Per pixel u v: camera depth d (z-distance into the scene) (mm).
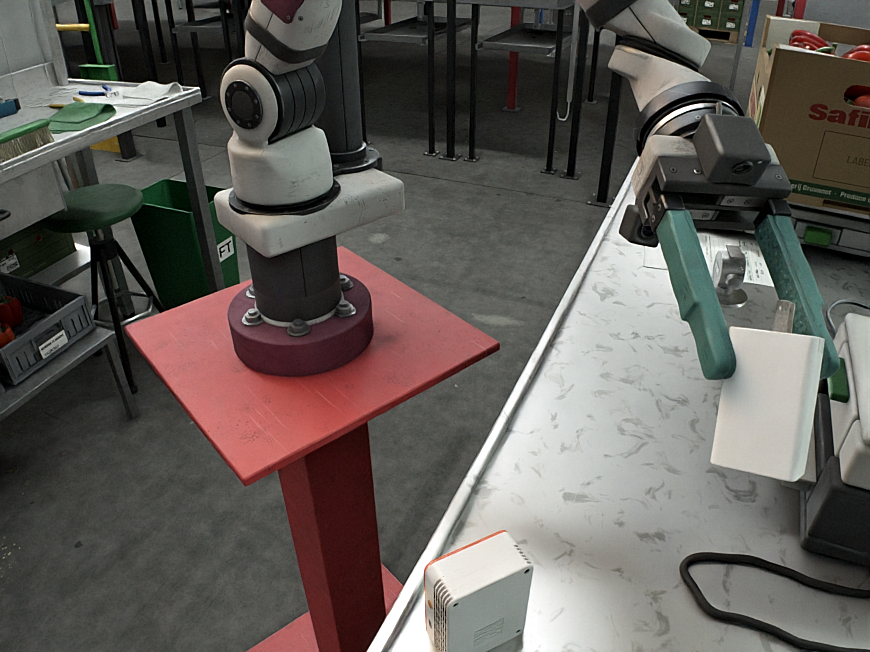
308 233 664
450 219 3213
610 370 739
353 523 945
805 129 864
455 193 3490
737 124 349
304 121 638
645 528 553
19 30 1856
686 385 716
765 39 1099
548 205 3361
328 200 669
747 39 7522
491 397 2091
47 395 2086
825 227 954
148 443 1907
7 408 1549
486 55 6612
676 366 745
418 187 3562
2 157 1352
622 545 538
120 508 1696
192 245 2225
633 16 422
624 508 572
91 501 1713
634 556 529
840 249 964
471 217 3233
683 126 369
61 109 1658
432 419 2005
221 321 820
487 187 3562
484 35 7643
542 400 697
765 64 970
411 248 2954
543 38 3836
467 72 5934
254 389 707
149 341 783
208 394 700
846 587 486
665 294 879
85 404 2051
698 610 484
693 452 629
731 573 511
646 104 393
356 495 920
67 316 1741
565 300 843
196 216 2025
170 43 7625
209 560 1566
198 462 1846
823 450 535
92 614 1425
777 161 369
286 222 641
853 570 506
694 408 683
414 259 2867
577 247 2965
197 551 1588
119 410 2030
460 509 560
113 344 1854
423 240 3021
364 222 707
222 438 643
